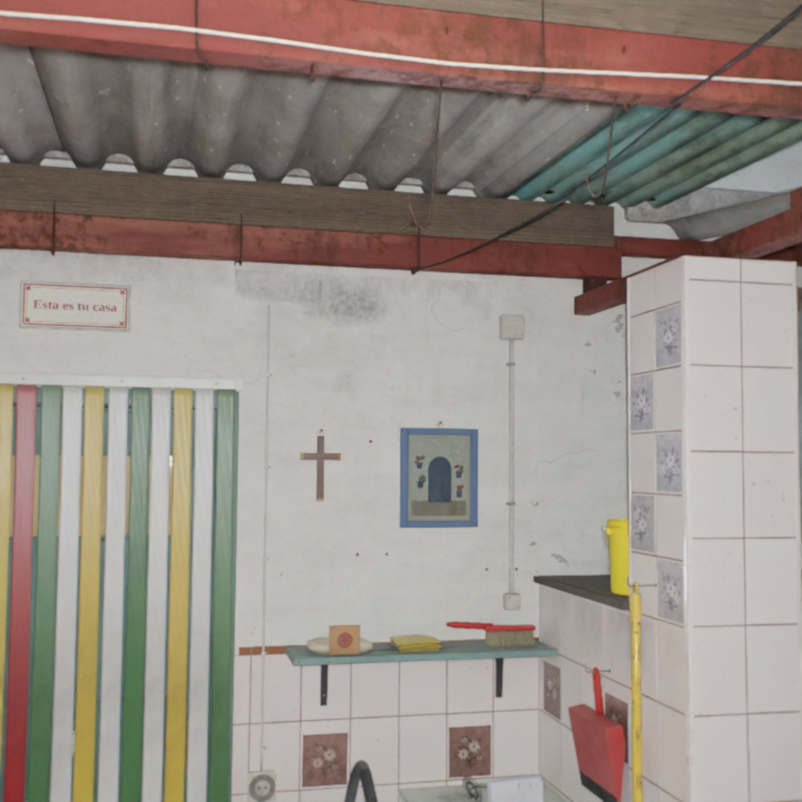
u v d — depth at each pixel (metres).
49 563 2.920
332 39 1.537
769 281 2.454
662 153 2.775
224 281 3.103
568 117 2.529
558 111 2.547
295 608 3.095
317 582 3.115
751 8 1.714
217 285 3.097
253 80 2.361
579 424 3.340
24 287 2.958
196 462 3.036
